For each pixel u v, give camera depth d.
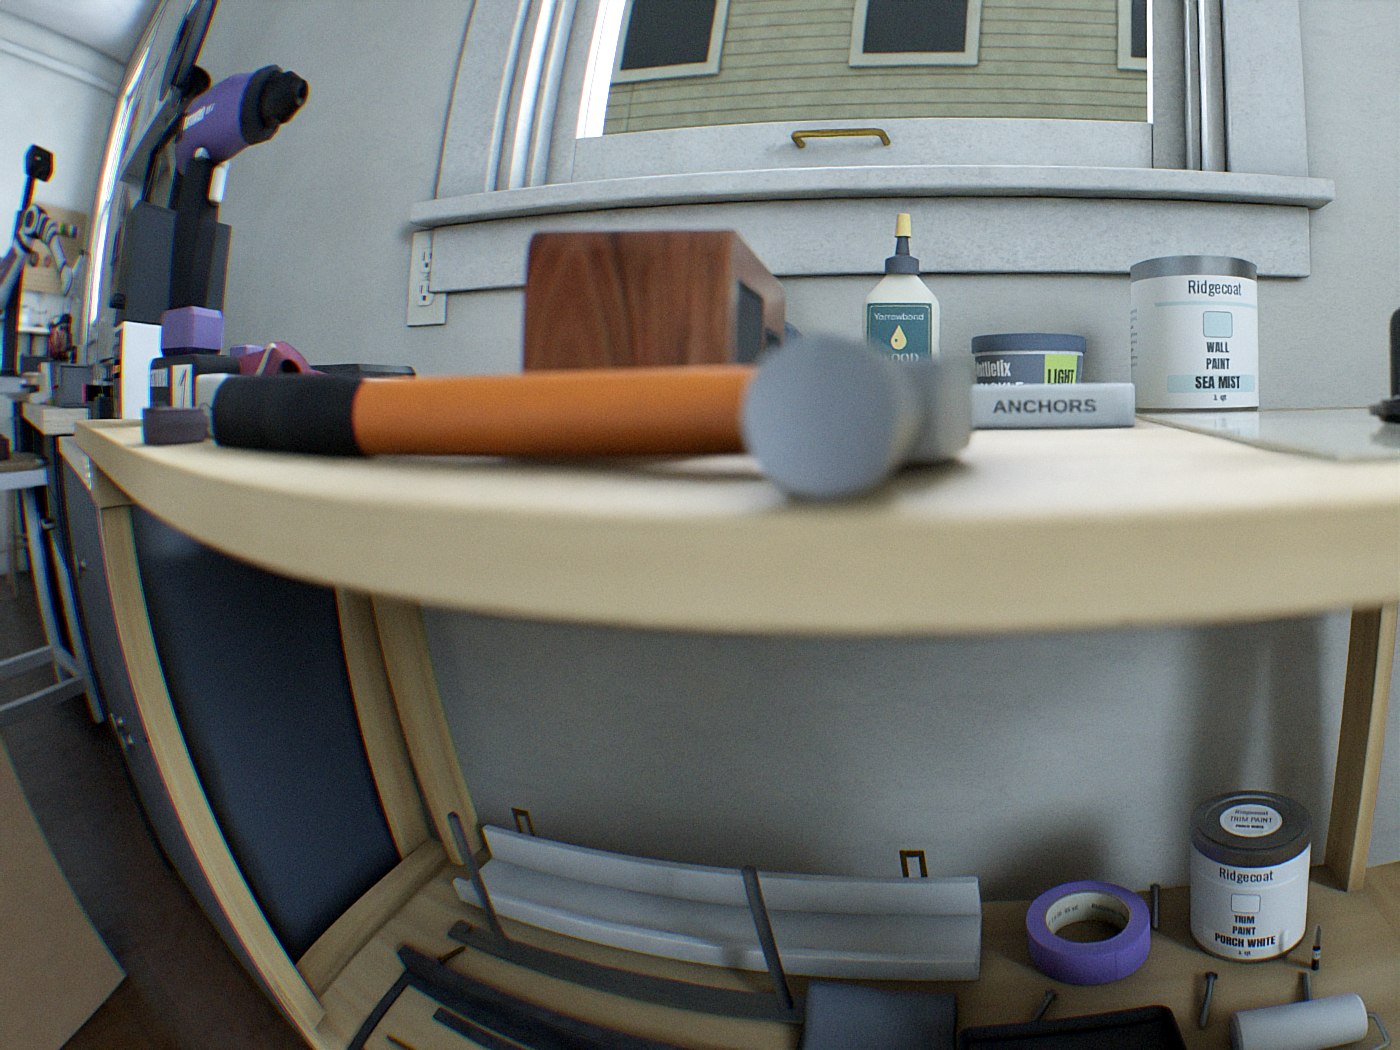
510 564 0.092
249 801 0.219
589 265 0.186
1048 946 0.531
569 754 0.644
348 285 0.587
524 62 0.643
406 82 0.601
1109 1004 0.497
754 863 0.683
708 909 0.538
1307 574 0.115
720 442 0.153
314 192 0.565
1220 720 0.784
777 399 0.112
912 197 0.719
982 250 0.731
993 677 0.740
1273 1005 0.492
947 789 0.728
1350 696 0.695
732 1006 0.424
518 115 0.643
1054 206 0.745
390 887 0.376
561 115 0.708
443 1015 0.246
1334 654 0.809
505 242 0.630
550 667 0.645
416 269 0.610
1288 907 0.558
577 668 0.652
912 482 0.144
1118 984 0.523
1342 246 0.816
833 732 0.707
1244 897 0.550
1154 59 0.843
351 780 0.459
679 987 0.427
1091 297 0.764
